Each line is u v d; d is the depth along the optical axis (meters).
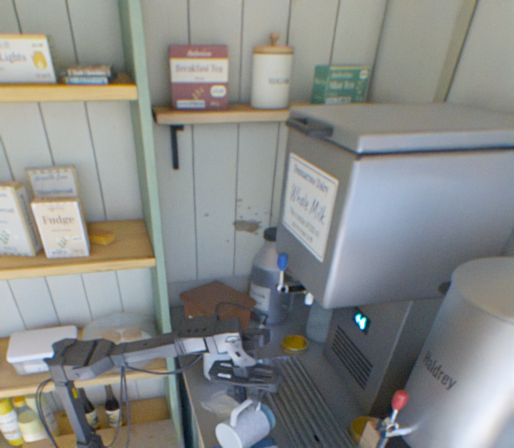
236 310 1.083
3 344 1.306
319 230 0.711
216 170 1.135
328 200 0.665
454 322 0.546
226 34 0.941
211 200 1.187
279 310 1.299
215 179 1.150
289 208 0.821
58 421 1.567
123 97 0.746
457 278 0.548
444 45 0.827
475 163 0.615
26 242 0.947
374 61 1.042
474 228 0.694
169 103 1.007
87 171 1.067
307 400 1.021
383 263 0.704
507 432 0.573
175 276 1.328
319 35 0.978
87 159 1.048
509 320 0.477
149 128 0.785
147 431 1.240
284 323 1.333
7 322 1.309
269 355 1.200
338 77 0.947
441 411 0.607
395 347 0.860
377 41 1.011
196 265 1.327
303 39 0.977
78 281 1.267
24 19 0.853
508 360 0.504
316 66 0.963
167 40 0.926
